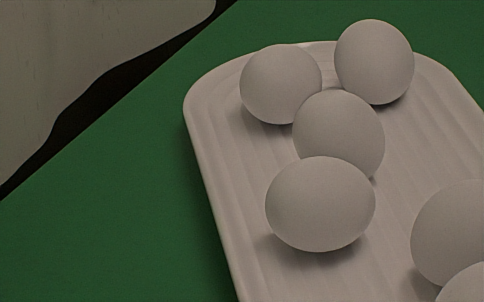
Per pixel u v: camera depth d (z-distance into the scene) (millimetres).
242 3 951
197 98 762
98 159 755
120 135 780
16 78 741
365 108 656
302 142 655
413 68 744
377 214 652
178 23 906
